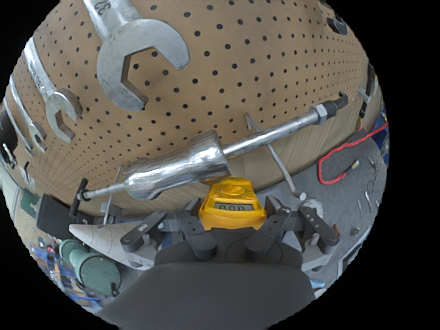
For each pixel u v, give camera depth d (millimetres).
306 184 348
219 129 193
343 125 244
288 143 278
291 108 169
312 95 147
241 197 148
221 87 144
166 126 180
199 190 407
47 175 264
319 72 112
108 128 169
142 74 122
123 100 77
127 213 616
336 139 304
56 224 420
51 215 414
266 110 172
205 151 111
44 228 283
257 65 122
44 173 254
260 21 79
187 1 66
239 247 52
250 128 191
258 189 483
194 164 114
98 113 147
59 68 79
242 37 98
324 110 89
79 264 185
